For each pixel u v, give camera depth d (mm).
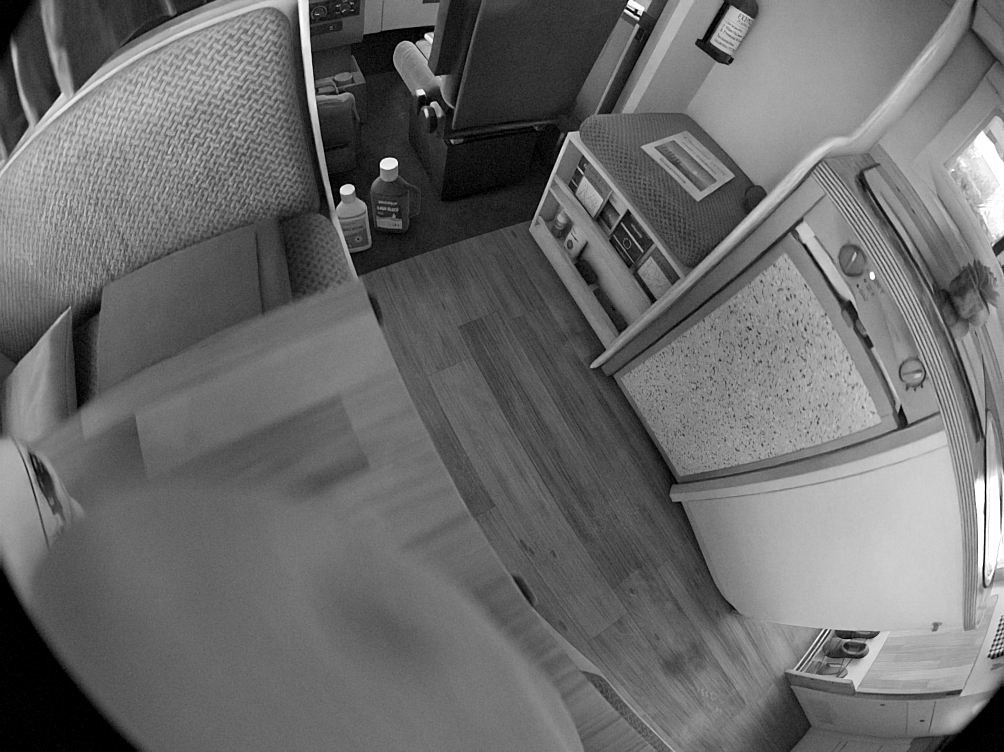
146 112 238
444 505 177
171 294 358
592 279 1237
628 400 1117
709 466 891
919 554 315
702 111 1109
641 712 661
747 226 573
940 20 289
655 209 848
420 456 186
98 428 112
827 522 538
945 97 403
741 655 801
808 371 572
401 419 192
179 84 253
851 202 406
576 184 1155
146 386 143
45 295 213
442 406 1009
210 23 254
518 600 161
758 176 1039
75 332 288
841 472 514
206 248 411
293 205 549
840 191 415
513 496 944
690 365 846
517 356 1141
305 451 168
